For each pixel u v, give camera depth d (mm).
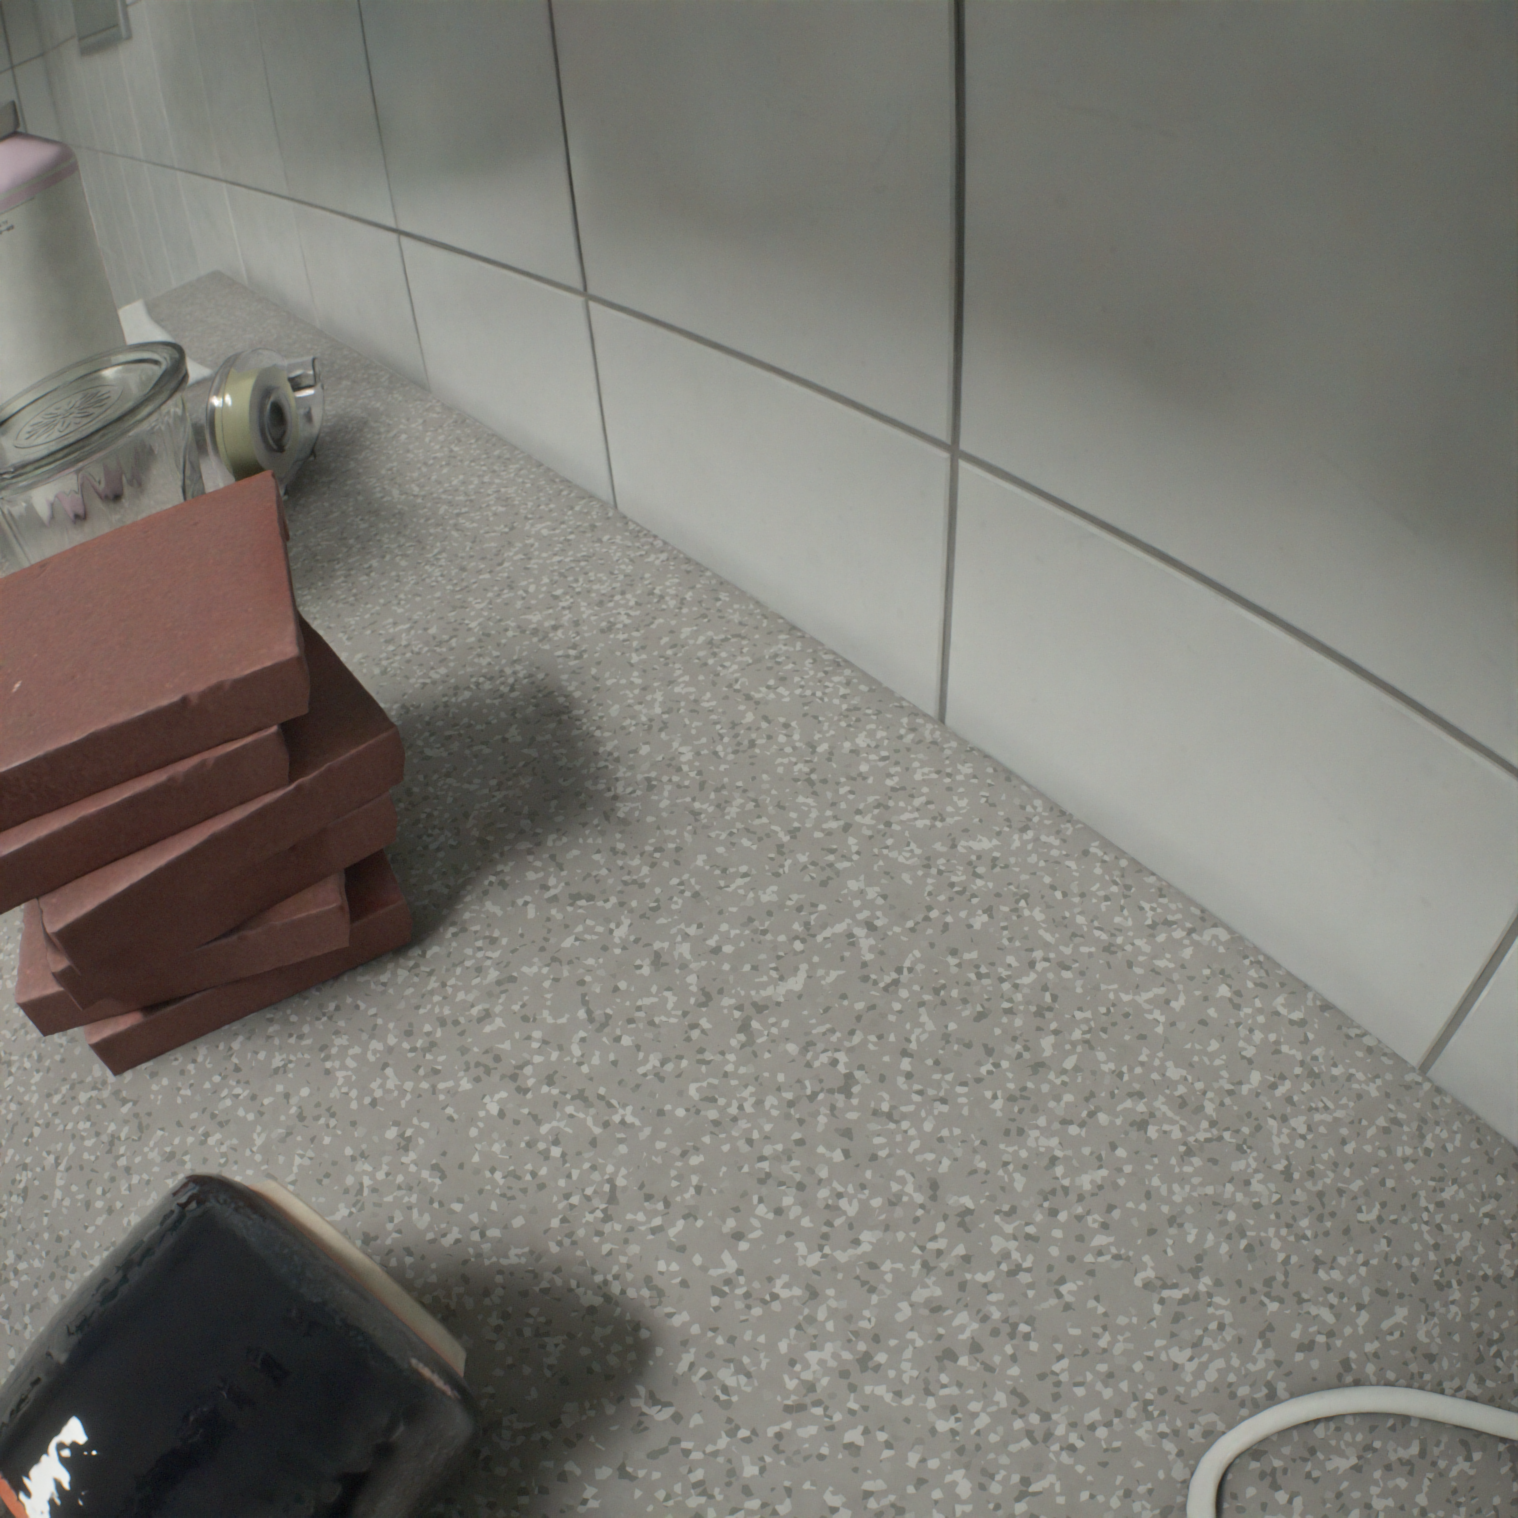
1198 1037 279
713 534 450
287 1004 303
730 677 393
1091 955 301
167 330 756
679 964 308
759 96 296
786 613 436
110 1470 138
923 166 266
